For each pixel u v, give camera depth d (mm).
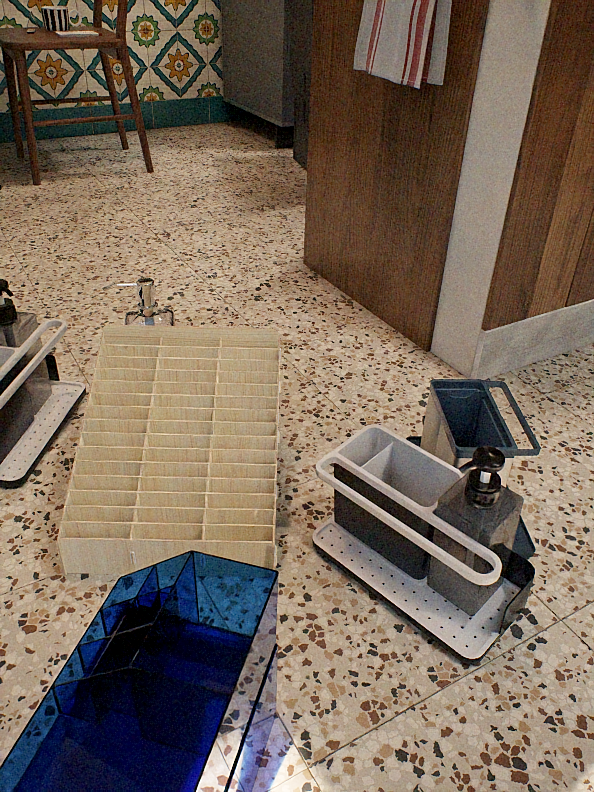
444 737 764
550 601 928
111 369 1062
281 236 2025
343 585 940
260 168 2608
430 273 1396
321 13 1488
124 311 1595
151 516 941
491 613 880
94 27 2483
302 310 1628
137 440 1004
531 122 1095
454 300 1368
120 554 921
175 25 2893
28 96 2202
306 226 1789
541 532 1036
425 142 1307
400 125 1357
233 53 2953
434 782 723
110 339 1107
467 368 1388
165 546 912
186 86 3048
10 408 1109
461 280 1335
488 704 799
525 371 1427
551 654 858
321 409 1288
